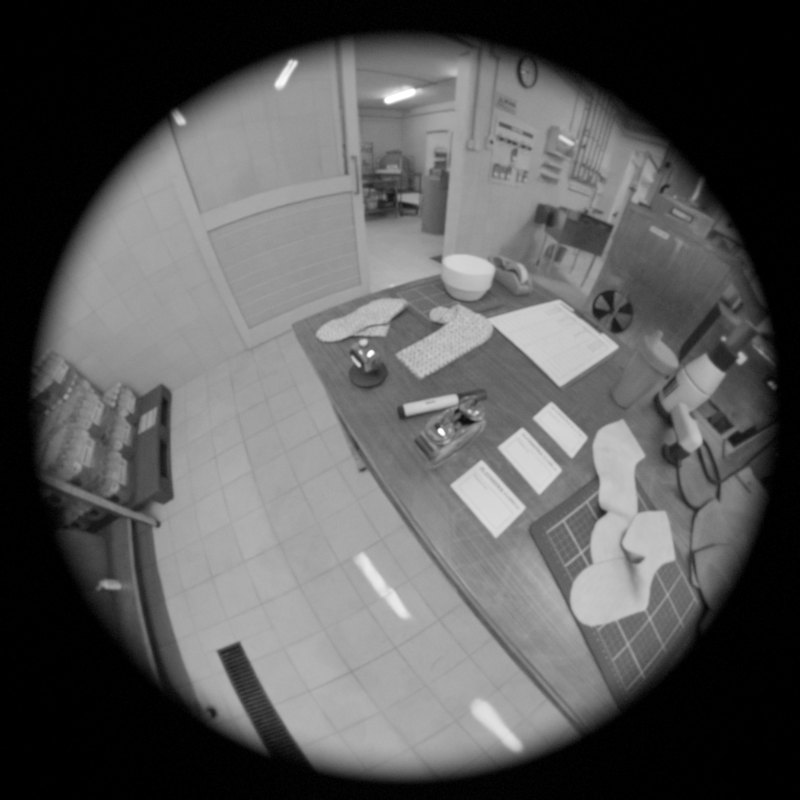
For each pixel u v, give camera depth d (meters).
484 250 2.344
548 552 0.233
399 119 4.492
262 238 1.157
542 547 0.237
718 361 0.223
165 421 1.229
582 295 2.313
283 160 0.899
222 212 0.896
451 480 0.295
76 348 0.728
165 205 0.692
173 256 0.902
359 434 0.333
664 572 0.189
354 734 0.439
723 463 0.273
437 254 2.701
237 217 0.969
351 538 0.941
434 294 0.550
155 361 1.198
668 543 0.209
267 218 1.087
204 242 0.946
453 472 0.301
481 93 0.964
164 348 1.199
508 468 0.303
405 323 0.480
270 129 0.724
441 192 2.676
